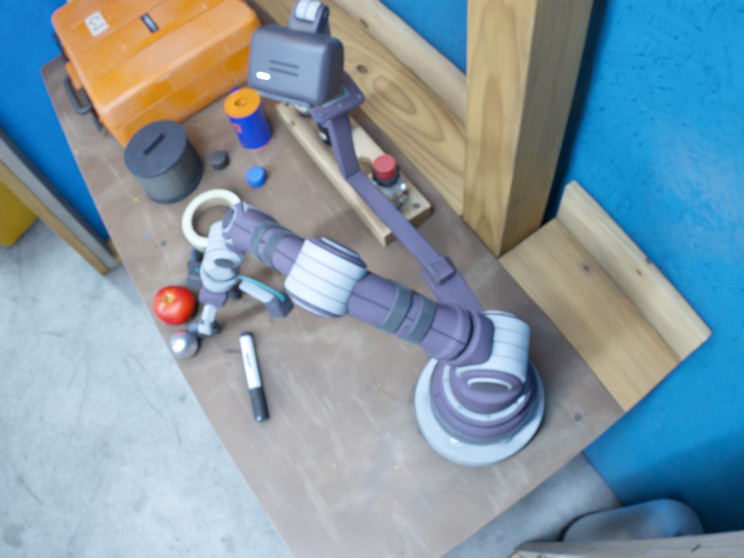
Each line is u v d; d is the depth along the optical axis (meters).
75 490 1.715
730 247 0.635
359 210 0.960
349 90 0.709
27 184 1.528
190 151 1.012
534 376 0.744
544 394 0.838
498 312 0.609
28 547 1.641
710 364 0.802
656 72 0.589
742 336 0.696
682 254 0.734
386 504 0.800
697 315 0.765
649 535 0.938
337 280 0.514
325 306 0.515
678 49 0.538
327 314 0.523
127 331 1.926
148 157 0.976
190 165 1.011
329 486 0.819
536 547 1.213
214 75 1.073
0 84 1.334
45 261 2.082
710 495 1.003
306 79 0.584
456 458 0.774
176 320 0.905
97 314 1.965
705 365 0.816
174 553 1.611
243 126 1.005
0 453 1.786
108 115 0.989
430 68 1.029
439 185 0.998
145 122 1.054
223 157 1.047
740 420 0.792
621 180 0.771
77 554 1.625
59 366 1.900
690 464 1.023
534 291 0.905
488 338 0.570
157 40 1.033
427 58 1.014
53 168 1.657
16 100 1.403
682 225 0.702
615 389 0.828
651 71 0.595
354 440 0.843
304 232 0.989
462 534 0.771
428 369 0.826
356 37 1.161
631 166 0.733
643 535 0.945
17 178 1.490
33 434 1.806
